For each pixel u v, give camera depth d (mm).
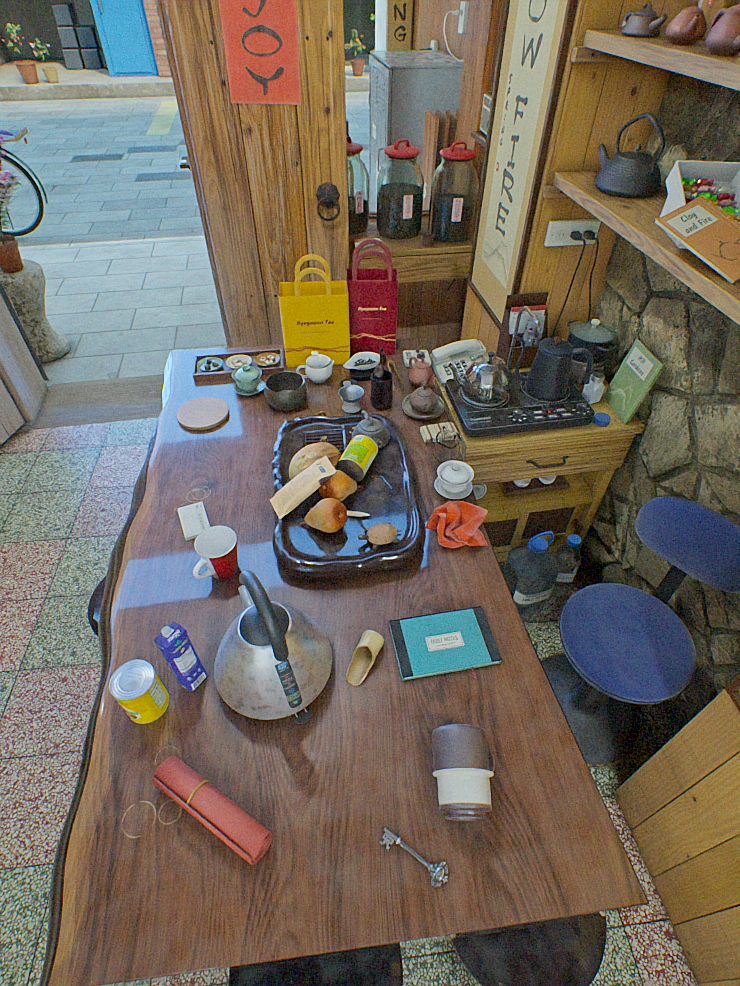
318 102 1974
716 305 1045
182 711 1013
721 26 984
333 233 2306
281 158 2099
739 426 1344
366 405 1694
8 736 1710
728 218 1119
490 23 2013
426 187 2744
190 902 809
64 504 2423
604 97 1457
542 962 940
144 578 1225
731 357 1359
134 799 907
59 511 2393
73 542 2270
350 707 1021
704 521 1330
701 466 1520
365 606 1178
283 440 1486
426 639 1109
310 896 816
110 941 776
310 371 1734
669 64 1085
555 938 963
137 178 5827
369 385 1771
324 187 2172
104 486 2506
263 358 1837
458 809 839
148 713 975
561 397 1723
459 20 2699
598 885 828
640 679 1356
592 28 1343
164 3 1773
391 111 2777
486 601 1190
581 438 1687
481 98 2179
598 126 1506
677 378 1550
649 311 1631
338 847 861
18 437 2749
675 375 1558
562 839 872
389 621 1139
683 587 1635
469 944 955
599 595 1532
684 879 1316
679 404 1560
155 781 891
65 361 3254
